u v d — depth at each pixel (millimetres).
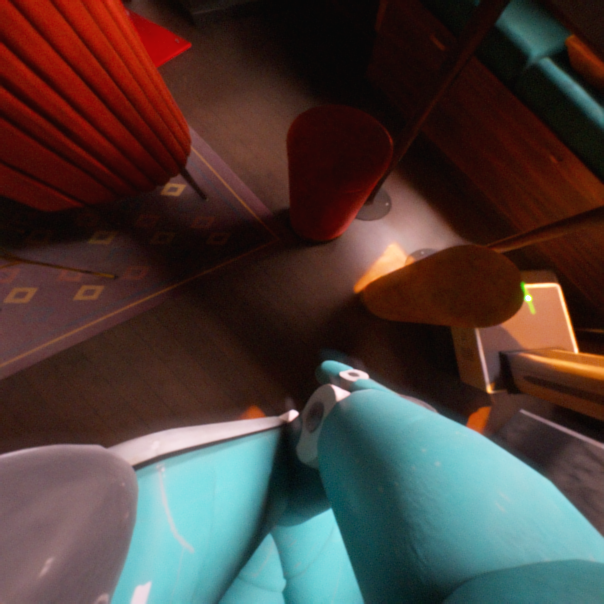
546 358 556
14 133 364
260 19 1034
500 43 600
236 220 840
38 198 498
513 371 603
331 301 845
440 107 831
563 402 497
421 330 880
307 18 1079
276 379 766
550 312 686
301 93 995
